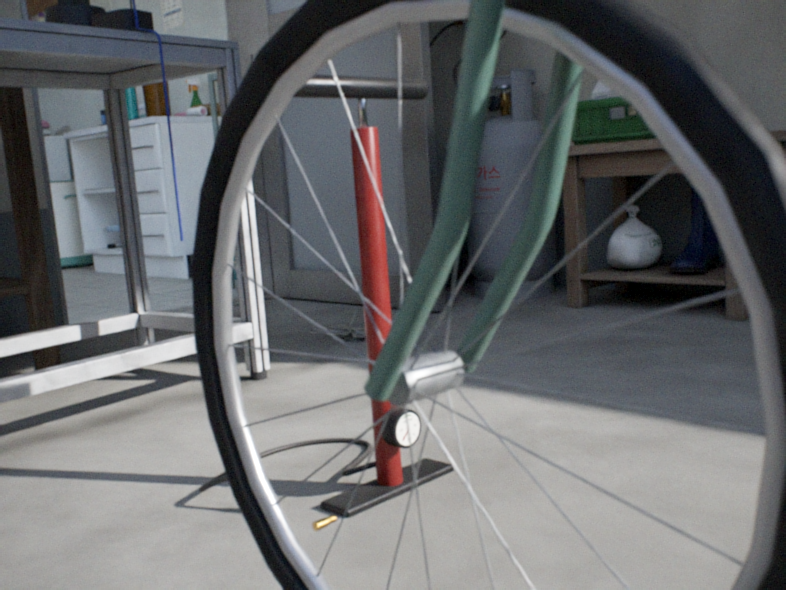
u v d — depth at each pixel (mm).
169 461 1431
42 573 1039
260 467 815
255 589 961
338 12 614
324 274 3078
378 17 596
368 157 1140
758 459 1255
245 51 3263
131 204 2184
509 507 1142
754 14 2474
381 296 1173
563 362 1942
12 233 2594
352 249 2972
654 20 456
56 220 5202
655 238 2589
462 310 2743
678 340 2088
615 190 2792
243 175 746
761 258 428
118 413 1761
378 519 1132
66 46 1550
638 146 2363
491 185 2818
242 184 753
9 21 1463
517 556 998
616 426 1454
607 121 2474
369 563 1006
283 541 792
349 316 2777
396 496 1204
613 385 1717
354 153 1146
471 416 1571
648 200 2803
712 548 487
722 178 437
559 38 496
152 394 1906
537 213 585
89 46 1586
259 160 3295
